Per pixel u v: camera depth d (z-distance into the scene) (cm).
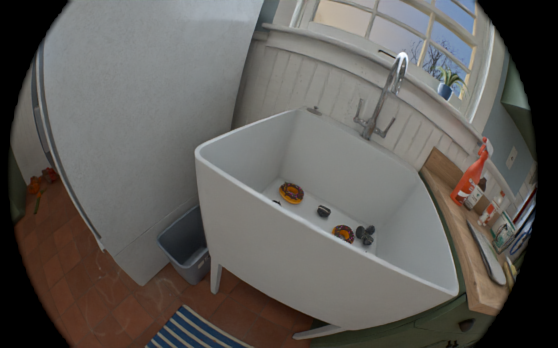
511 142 22.0
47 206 52.1
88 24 10.0
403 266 36.4
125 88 28.5
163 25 26.8
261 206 23.0
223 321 66.2
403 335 22.7
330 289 25.8
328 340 48.0
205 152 29.4
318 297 29.2
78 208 25.2
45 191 57.2
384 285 19.4
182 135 57.0
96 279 49.5
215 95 61.8
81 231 63.4
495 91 21.4
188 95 50.0
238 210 26.0
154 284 68.1
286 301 37.5
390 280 18.4
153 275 69.9
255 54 73.2
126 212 44.4
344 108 67.3
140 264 57.9
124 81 27.2
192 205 83.4
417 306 17.9
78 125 20.2
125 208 43.6
